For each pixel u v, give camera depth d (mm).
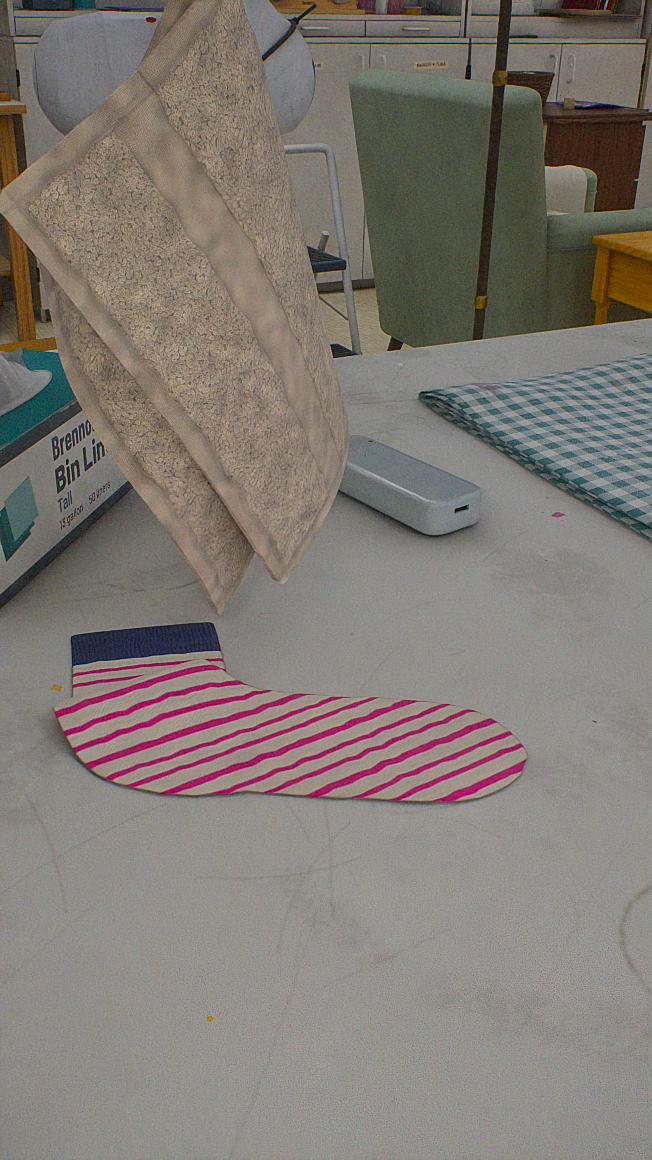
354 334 2807
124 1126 323
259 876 416
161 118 437
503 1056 346
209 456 492
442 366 997
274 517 535
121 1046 347
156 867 419
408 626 583
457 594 615
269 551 541
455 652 561
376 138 2804
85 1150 316
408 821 445
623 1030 356
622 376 926
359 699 518
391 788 459
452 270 2702
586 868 422
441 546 669
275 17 974
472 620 590
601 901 407
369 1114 328
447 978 374
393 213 2868
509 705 519
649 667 551
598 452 779
